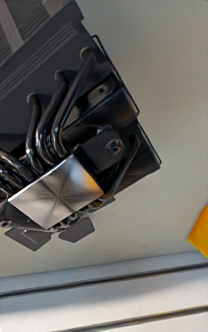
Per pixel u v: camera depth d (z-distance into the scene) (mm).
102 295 582
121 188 266
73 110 194
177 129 384
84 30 168
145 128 372
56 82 182
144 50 298
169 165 432
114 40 285
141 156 240
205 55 315
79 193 199
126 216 507
